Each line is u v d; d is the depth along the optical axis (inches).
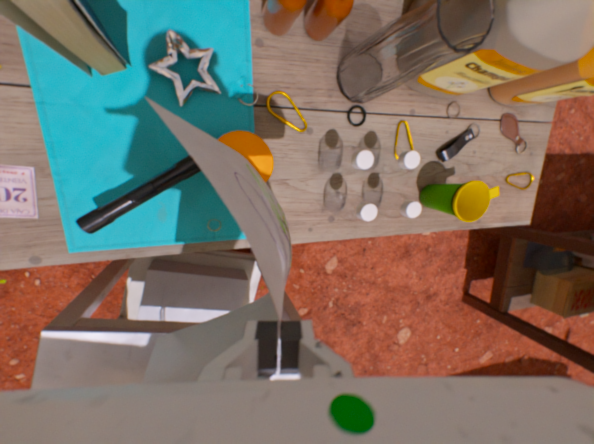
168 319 35.93
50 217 14.78
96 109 14.30
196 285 36.02
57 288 42.58
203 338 9.37
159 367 7.82
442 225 23.09
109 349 18.19
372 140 19.40
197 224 17.04
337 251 56.02
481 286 71.37
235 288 37.75
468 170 22.59
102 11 13.56
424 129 20.47
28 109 13.59
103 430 2.63
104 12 13.59
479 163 22.77
